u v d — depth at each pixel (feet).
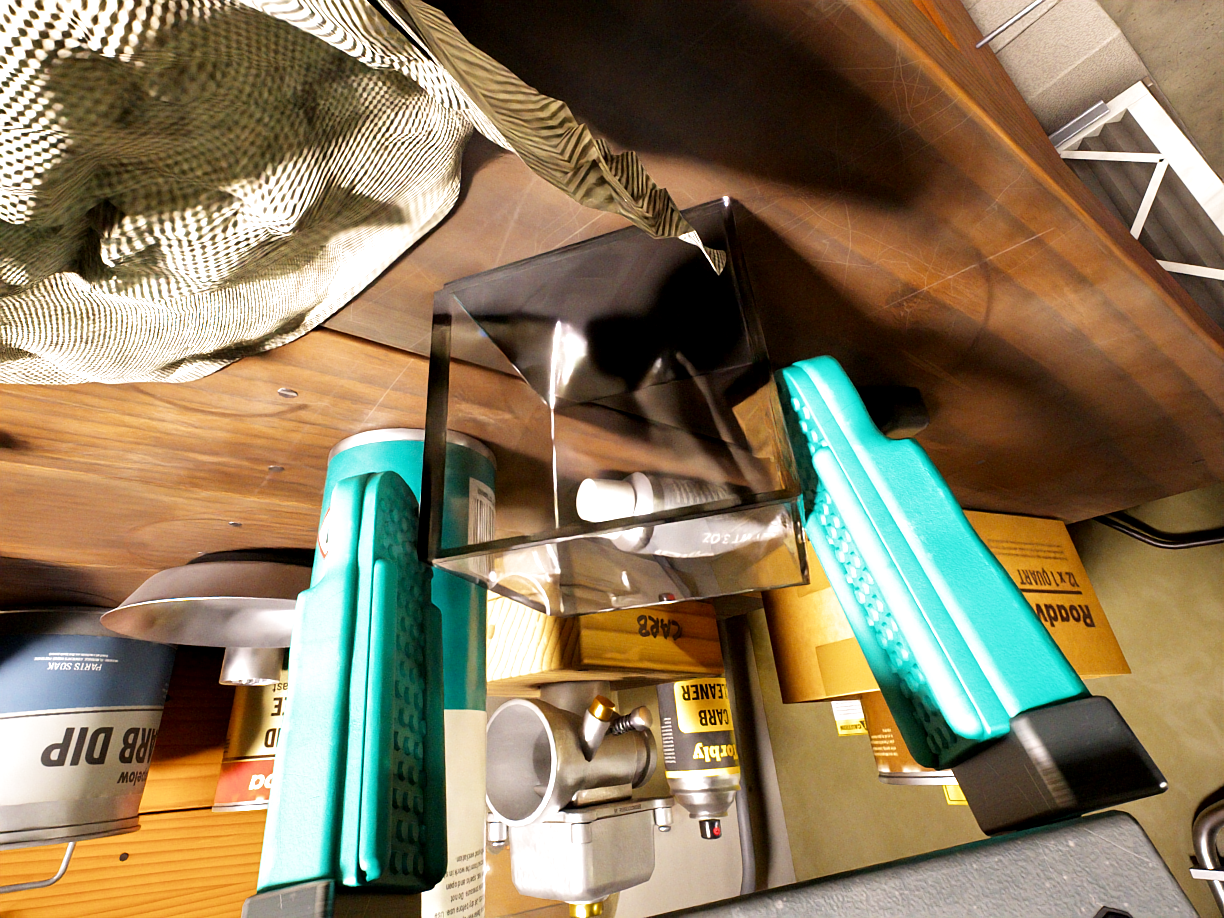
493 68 0.166
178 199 0.389
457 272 0.530
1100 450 0.982
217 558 1.123
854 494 0.332
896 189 0.480
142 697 1.454
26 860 1.576
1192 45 3.634
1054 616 1.135
